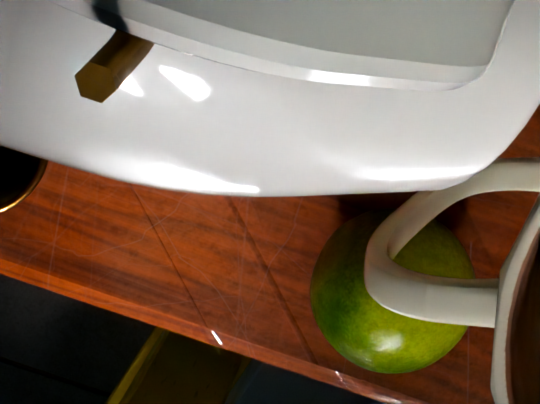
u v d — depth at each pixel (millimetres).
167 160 164
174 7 115
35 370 1480
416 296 328
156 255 507
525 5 165
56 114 156
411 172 178
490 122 173
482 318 327
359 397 1130
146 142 160
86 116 156
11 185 396
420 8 129
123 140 160
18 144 166
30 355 1475
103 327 1466
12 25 145
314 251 505
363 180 177
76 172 502
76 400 1483
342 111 161
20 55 148
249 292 509
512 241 502
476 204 499
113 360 1473
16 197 388
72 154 165
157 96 153
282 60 119
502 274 304
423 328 453
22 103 154
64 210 505
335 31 121
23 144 165
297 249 505
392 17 126
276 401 1133
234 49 117
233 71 152
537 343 345
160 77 151
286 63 120
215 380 633
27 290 1460
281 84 155
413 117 166
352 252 457
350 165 171
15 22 145
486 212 500
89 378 1478
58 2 119
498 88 169
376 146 169
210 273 508
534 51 169
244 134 160
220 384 633
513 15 165
